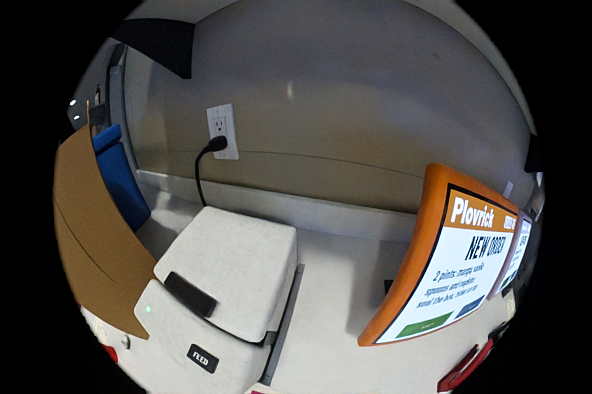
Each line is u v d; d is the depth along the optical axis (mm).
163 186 400
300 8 91
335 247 280
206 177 334
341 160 233
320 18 101
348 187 258
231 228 153
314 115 202
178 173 360
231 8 85
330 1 73
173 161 336
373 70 138
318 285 214
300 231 315
